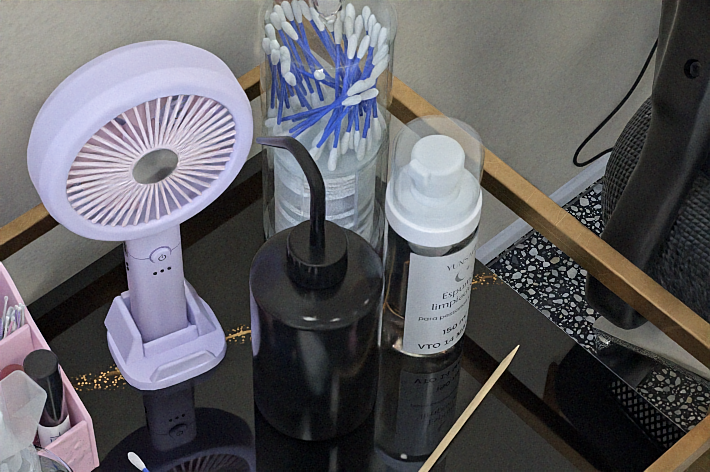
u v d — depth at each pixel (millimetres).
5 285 870
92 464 922
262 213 1038
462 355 979
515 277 1826
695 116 1096
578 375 972
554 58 1672
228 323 988
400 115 977
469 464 935
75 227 853
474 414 955
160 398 955
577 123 1804
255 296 867
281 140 830
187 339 969
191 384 962
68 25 941
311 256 850
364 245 884
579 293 1815
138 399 955
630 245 1117
